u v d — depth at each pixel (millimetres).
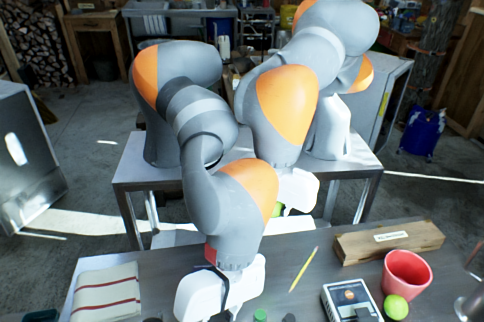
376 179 1375
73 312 708
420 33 3213
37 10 3394
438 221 2254
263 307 755
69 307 735
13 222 1960
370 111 2511
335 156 1359
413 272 800
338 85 1203
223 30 4068
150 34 3815
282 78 536
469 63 3246
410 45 3102
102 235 2023
